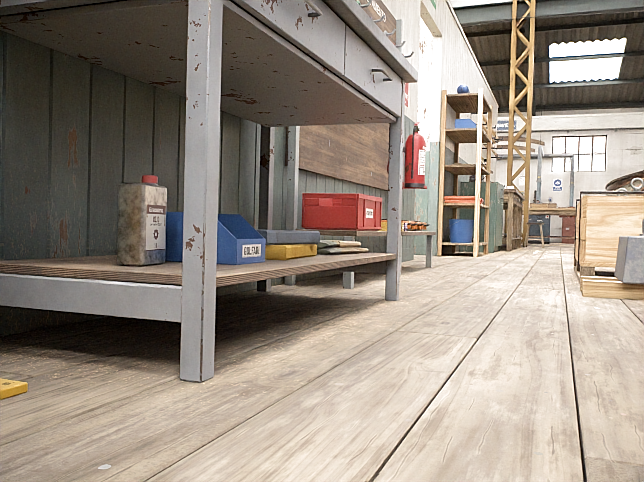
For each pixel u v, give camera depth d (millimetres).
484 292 2775
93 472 677
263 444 777
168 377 1100
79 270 1216
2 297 1233
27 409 893
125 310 1125
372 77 1968
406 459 741
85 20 1244
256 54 1458
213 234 1087
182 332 1077
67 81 1602
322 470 699
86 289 1157
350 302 2271
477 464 731
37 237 1526
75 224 1645
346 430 839
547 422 901
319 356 1314
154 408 916
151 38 1354
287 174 2849
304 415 901
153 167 1953
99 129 1719
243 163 2505
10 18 1273
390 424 870
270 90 1844
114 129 1776
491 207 7839
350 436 815
